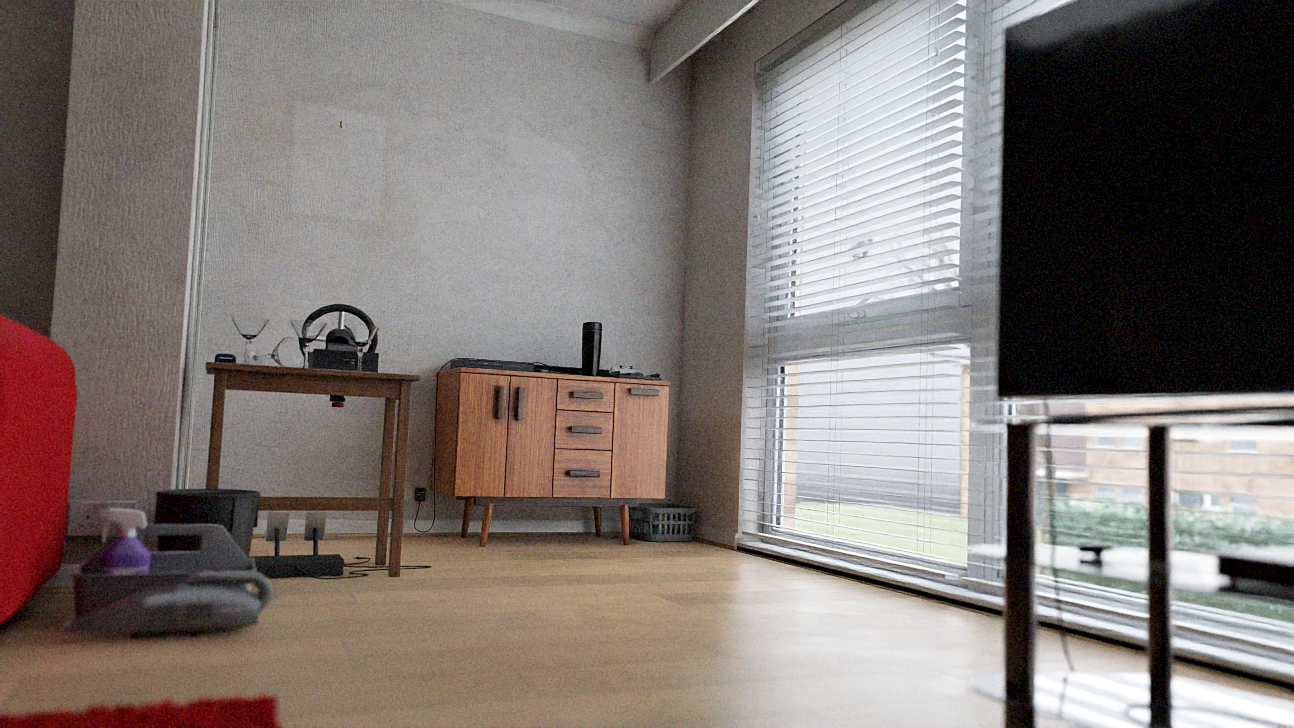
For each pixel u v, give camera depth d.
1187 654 2.154
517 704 1.595
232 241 3.817
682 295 4.619
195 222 2.950
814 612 2.585
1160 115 1.519
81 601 2.050
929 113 3.106
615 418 3.944
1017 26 1.755
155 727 1.317
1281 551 1.329
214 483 2.717
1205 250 1.446
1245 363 1.388
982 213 2.834
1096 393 1.574
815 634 2.285
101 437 2.542
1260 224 1.386
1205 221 1.449
